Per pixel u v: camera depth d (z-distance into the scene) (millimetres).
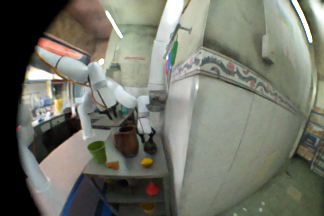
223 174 441
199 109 262
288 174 1377
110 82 449
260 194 1027
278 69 351
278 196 930
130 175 386
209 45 202
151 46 2051
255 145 471
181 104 346
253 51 258
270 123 468
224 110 297
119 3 636
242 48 239
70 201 134
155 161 532
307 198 699
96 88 286
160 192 603
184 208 450
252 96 328
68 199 127
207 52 207
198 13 210
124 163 446
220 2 148
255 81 305
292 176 1300
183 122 321
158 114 853
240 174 534
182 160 334
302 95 719
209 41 199
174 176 484
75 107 1214
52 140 583
